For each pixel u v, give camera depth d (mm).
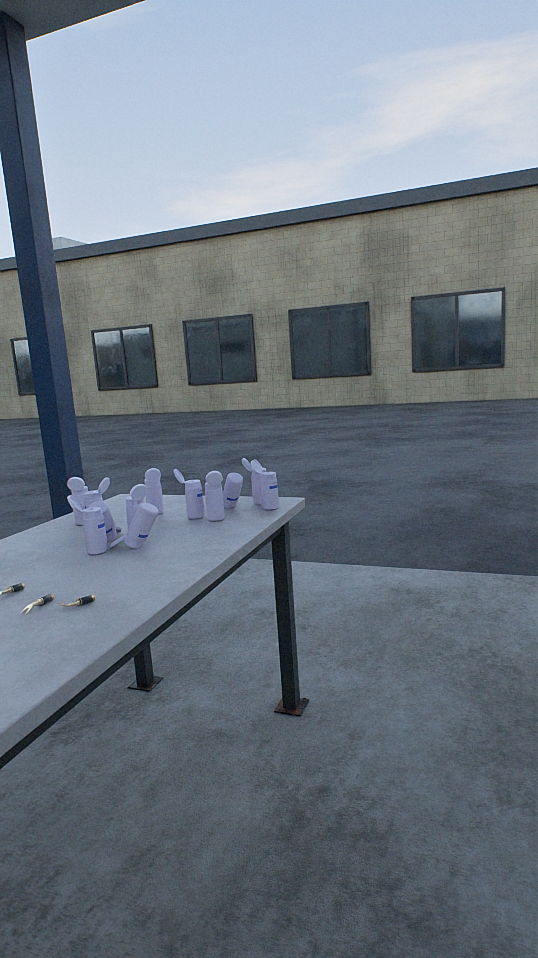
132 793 1684
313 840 1475
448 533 3942
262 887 1351
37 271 2508
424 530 4047
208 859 1438
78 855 1477
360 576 3262
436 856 1403
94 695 2219
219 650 2509
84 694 988
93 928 1278
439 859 1394
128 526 1594
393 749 1798
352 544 3843
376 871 1373
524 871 1347
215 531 1621
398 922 1245
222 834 1513
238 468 7091
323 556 3643
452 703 2015
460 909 1265
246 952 1203
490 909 1260
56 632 1037
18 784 1754
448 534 3920
